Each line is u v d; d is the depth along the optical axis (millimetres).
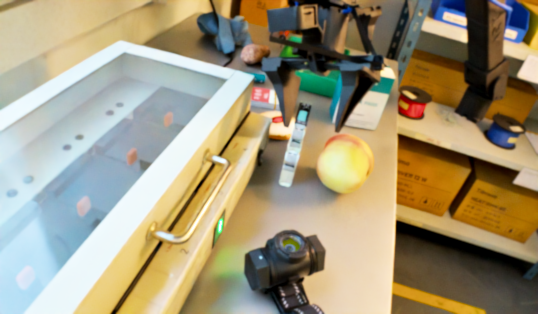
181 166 367
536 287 1447
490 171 1451
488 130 1338
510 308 1353
